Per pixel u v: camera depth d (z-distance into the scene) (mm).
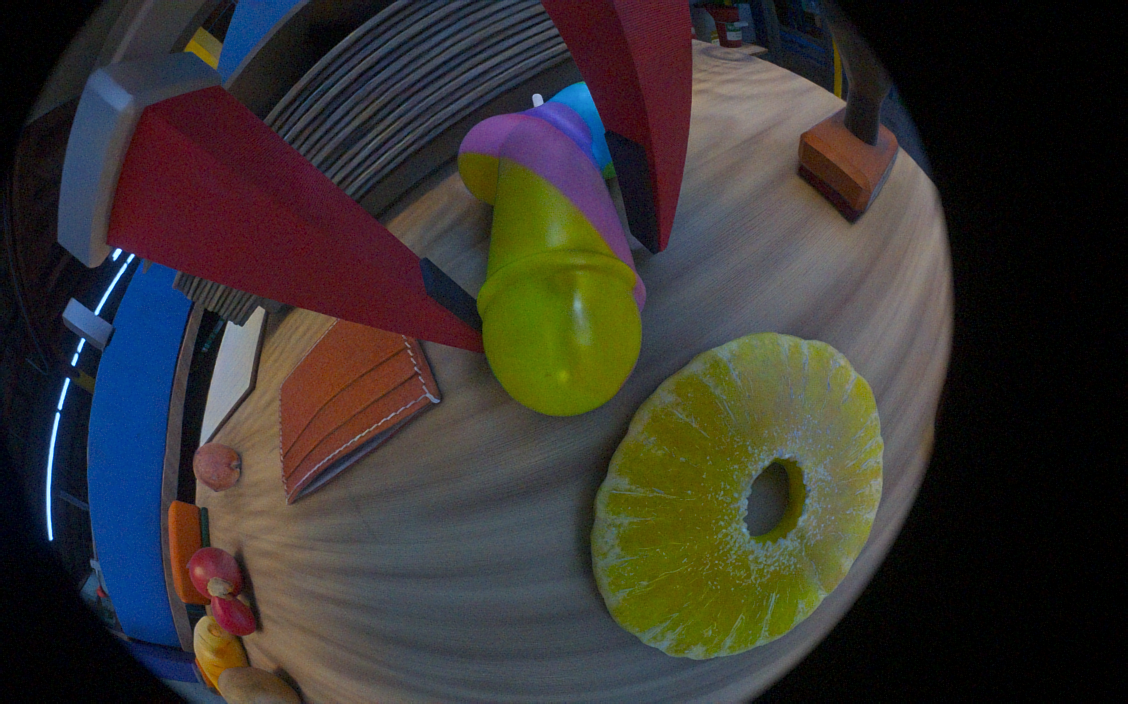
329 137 113
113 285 2758
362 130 117
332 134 113
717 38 438
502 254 51
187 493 684
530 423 66
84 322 162
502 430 69
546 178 54
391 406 84
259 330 219
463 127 139
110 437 154
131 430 196
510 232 52
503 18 86
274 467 118
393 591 57
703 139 71
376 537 70
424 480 73
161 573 106
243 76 74
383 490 78
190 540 119
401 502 73
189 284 141
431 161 151
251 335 232
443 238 123
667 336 57
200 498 186
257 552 96
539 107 72
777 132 51
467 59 104
